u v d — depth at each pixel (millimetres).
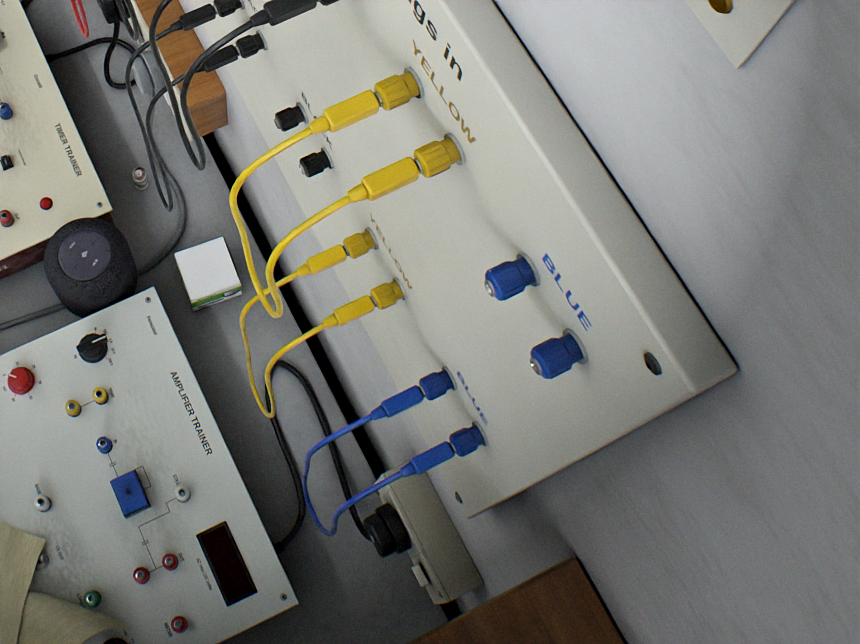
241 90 869
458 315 555
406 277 622
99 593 952
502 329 498
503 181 425
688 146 326
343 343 1009
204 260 1114
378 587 1003
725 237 326
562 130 387
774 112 280
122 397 1030
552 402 473
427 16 431
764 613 399
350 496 1024
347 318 633
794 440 332
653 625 520
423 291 600
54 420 1024
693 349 349
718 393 368
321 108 650
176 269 1154
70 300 1056
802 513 344
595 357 407
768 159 291
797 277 299
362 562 1014
